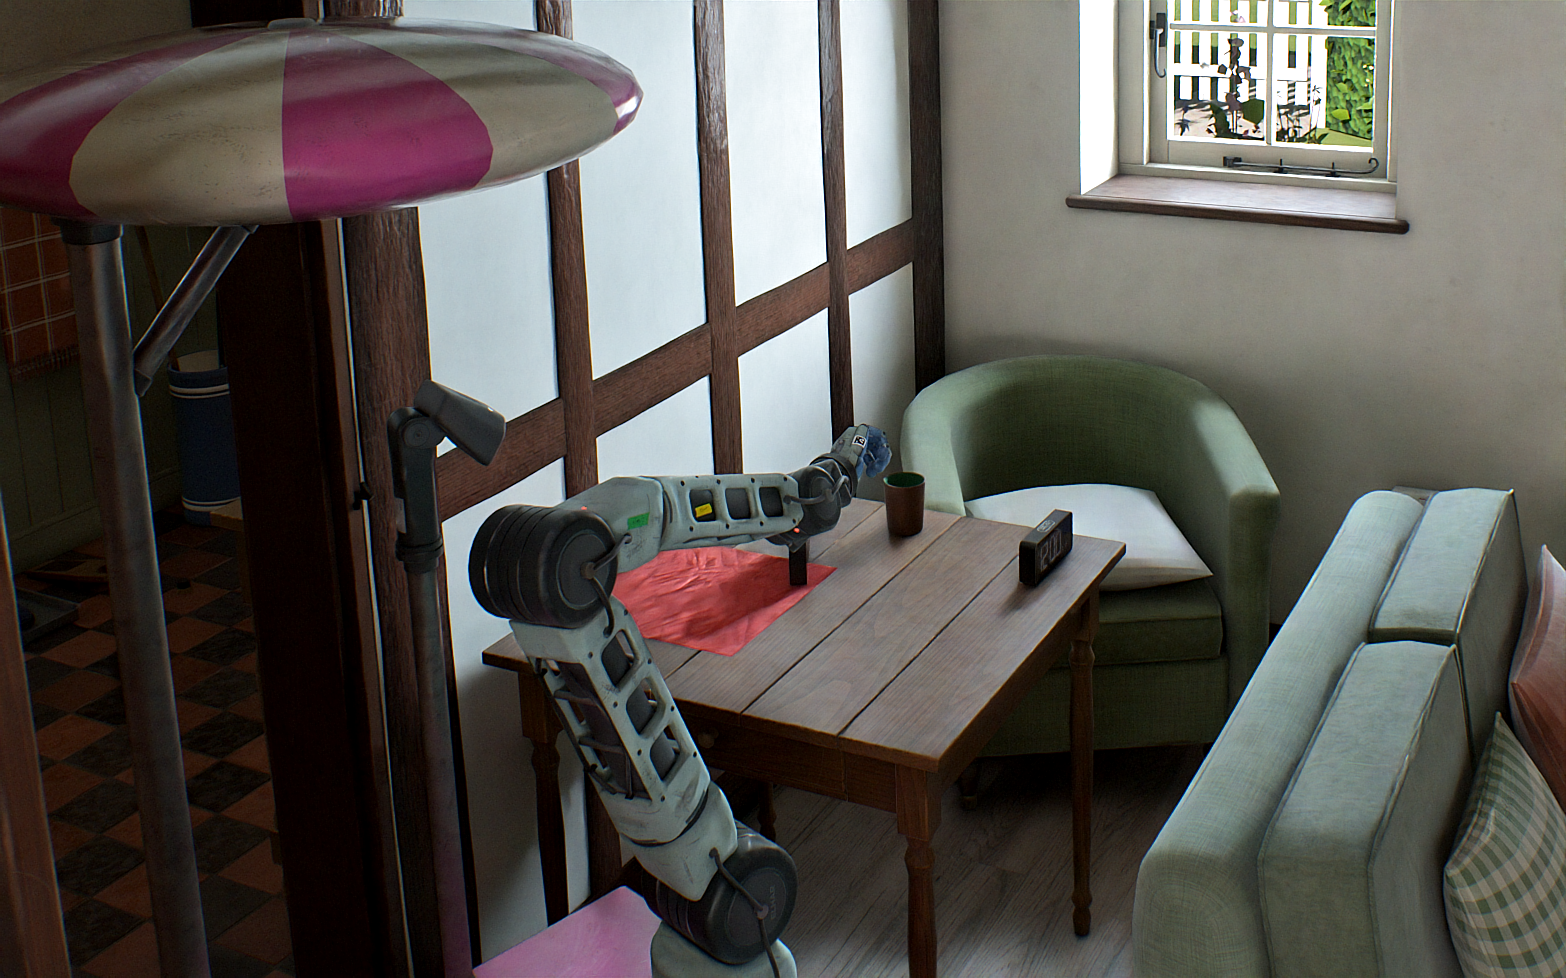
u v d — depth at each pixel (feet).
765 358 11.433
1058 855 11.029
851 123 12.316
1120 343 13.324
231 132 4.118
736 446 11.135
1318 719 7.267
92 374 4.621
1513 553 8.778
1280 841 6.182
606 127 4.738
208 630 14.359
